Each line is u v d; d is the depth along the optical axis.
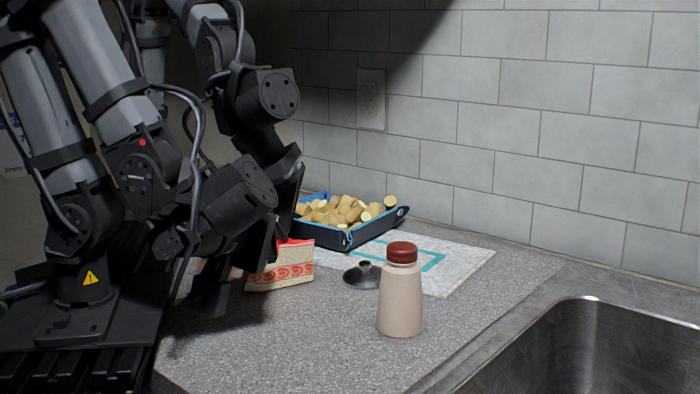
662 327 0.771
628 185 0.880
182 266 0.607
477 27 0.988
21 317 0.678
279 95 0.734
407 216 1.173
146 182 0.609
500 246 1.022
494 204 1.038
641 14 0.817
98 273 0.681
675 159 0.829
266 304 0.818
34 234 1.906
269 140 0.800
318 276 0.907
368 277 0.877
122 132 0.606
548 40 0.914
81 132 0.661
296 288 0.867
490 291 0.855
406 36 1.083
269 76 0.729
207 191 0.613
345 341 0.724
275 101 0.730
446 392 0.619
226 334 0.740
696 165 0.812
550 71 0.922
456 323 0.766
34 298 0.726
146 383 0.687
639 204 0.875
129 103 0.606
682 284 0.858
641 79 0.836
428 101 1.082
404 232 1.079
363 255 0.976
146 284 0.768
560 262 0.953
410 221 1.149
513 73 0.964
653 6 0.805
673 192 0.840
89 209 0.639
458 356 0.683
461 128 1.049
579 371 0.852
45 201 0.645
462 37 1.010
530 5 0.920
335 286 0.873
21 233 1.873
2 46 0.593
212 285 0.709
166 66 1.607
